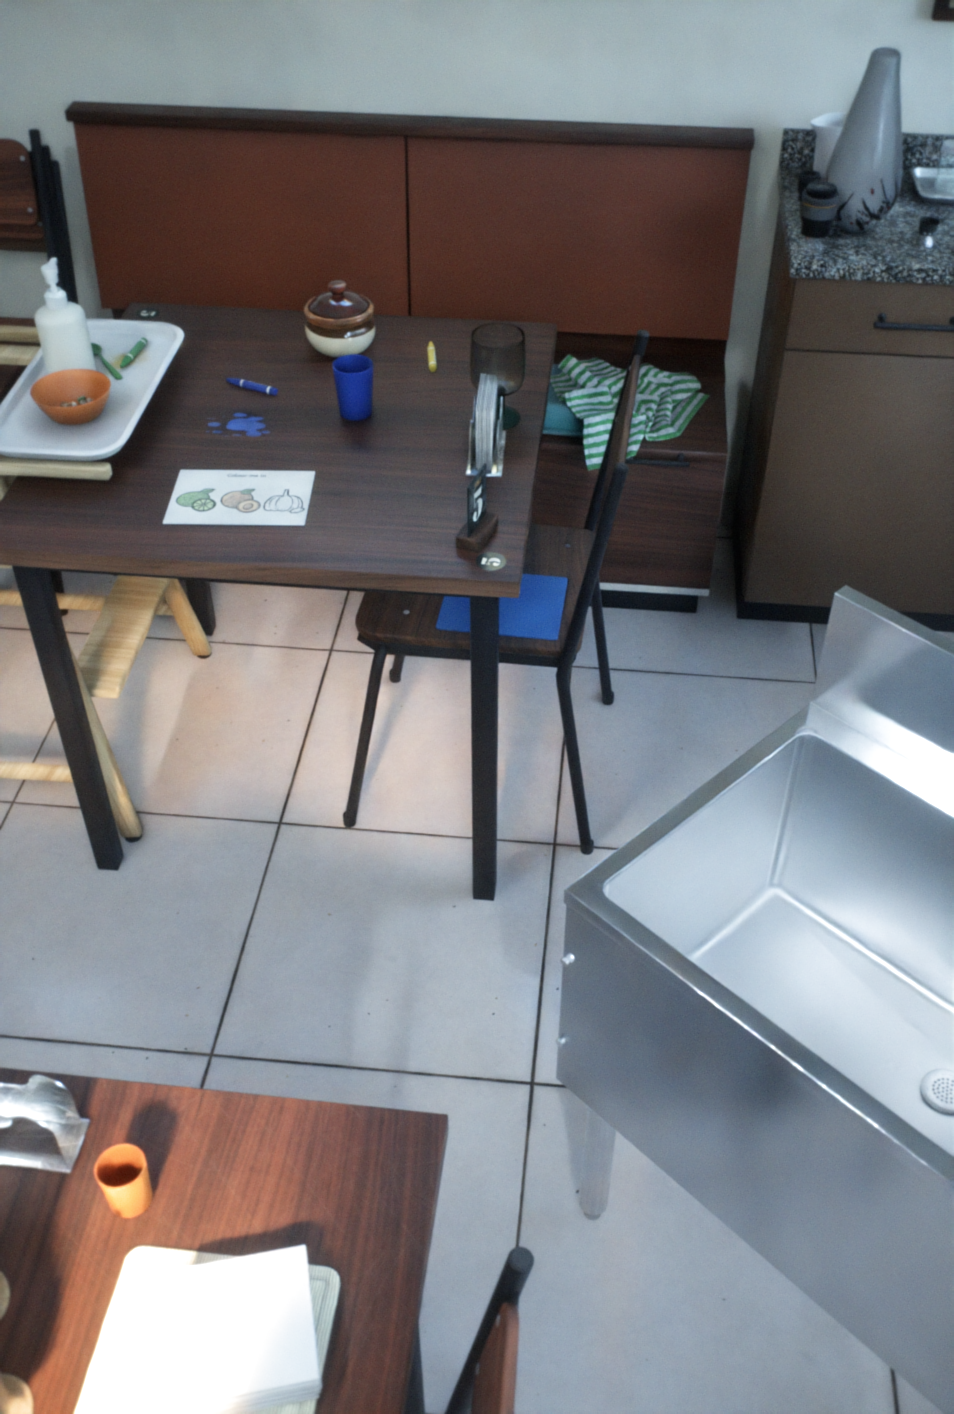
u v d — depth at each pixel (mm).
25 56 2817
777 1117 1464
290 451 2225
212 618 3048
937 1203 1328
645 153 2781
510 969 2385
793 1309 1946
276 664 2987
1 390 2785
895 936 1824
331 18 2710
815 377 2627
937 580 2908
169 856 2574
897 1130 1336
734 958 1869
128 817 2569
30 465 2125
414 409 2326
